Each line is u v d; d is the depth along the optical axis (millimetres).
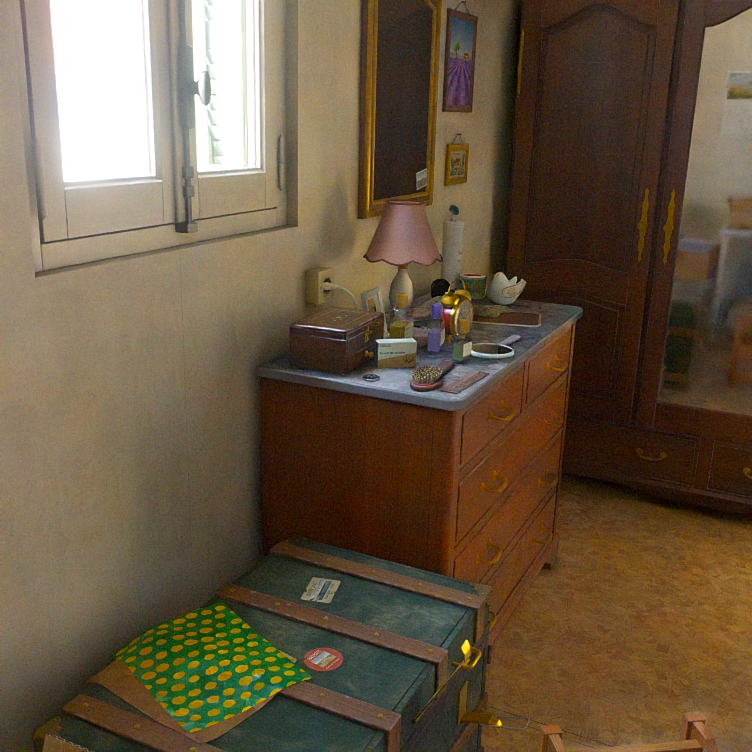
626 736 2101
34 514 1468
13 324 1368
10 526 1425
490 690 2255
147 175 1641
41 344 1425
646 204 3035
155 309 1665
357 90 2240
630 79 2961
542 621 2568
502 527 2276
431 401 1800
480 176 3145
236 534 2044
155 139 1640
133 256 1611
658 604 2675
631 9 2905
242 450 2012
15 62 1298
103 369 1563
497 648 2433
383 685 1481
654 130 2966
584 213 3140
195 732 1349
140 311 1628
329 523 2014
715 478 3184
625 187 3055
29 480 1447
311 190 2111
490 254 3376
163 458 1756
